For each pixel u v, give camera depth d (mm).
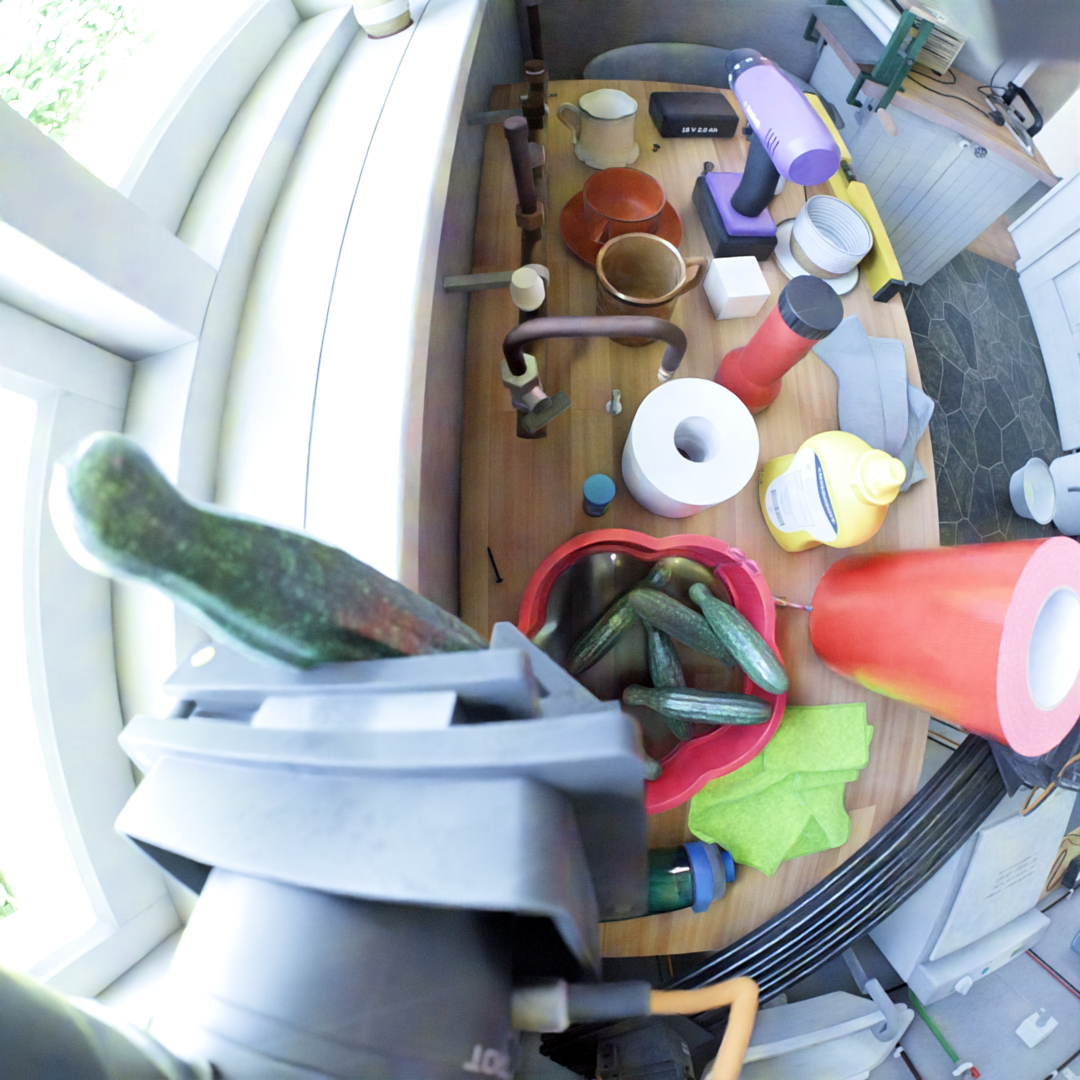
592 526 456
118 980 94
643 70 778
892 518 434
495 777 58
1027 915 481
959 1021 397
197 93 142
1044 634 210
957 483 1255
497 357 470
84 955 83
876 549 434
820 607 414
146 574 52
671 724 411
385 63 208
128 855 142
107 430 161
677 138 472
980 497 1244
